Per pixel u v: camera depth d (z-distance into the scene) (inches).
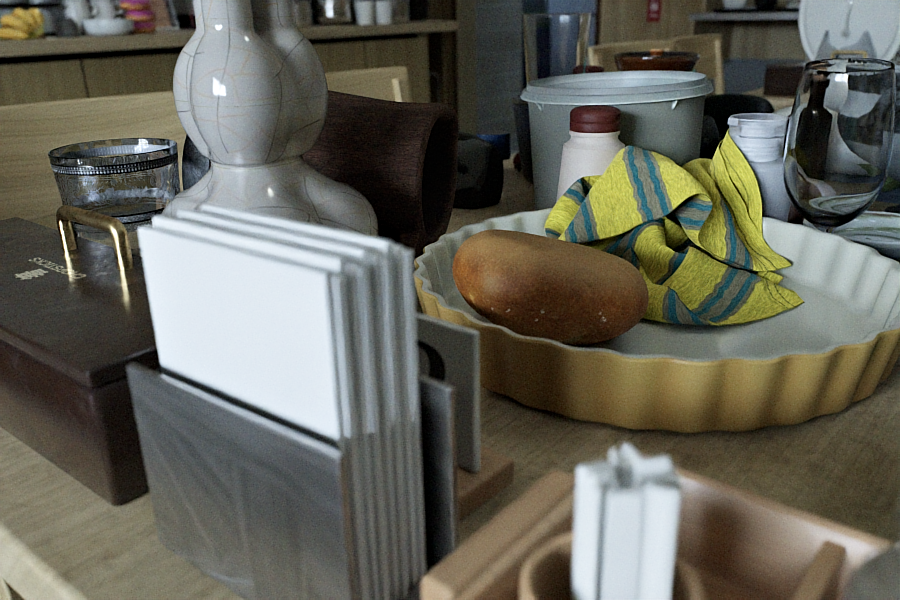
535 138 27.21
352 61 134.29
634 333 17.32
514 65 227.85
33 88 95.18
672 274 19.62
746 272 19.70
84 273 15.57
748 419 13.49
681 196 19.94
